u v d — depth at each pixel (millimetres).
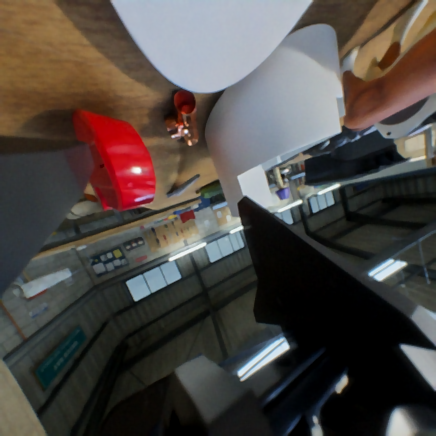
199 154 210
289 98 92
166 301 5208
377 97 117
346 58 127
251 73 95
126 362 4385
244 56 78
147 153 88
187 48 65
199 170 294
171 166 217
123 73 75
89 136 75
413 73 98
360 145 1395
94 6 54
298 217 6992
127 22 52
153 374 4000
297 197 6690
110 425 68
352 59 126
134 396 78
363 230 7061
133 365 4426
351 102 132
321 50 91
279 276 64
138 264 4706
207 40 65
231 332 4326
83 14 55
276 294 65
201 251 5536
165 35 58
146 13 52
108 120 80
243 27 66
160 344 4654
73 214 1721
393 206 8172
